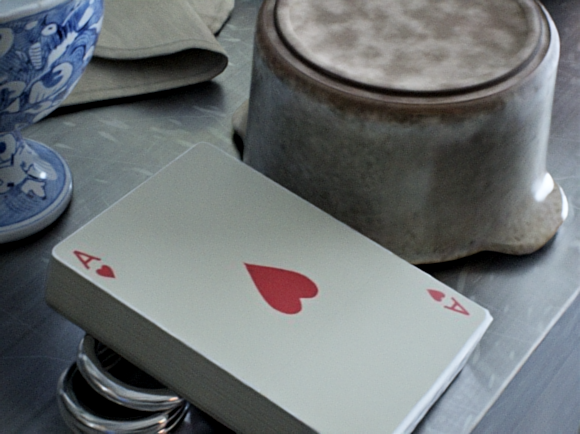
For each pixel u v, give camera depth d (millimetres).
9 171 357
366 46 345
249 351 294
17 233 356
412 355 306
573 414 436
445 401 322
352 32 350
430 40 348
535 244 359
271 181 341
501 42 349
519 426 375
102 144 395
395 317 314
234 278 311
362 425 286
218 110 410
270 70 344
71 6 309
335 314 310
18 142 358
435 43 347
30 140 384
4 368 325
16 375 324
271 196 337
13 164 358
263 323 302
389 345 307
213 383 293
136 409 300
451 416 318
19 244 360
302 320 306
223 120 406
